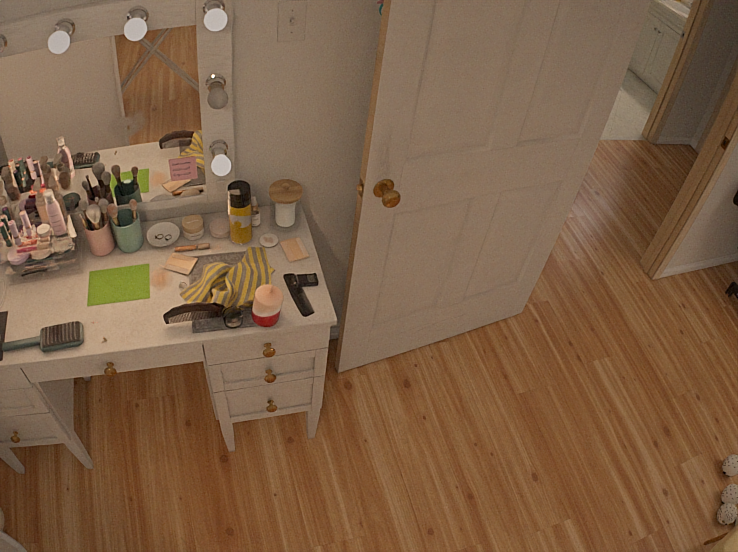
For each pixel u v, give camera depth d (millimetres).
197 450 1912
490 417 2129
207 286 1411
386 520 1811
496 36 1301
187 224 1539
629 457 2033
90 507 1691
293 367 1572
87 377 2017
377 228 1659
